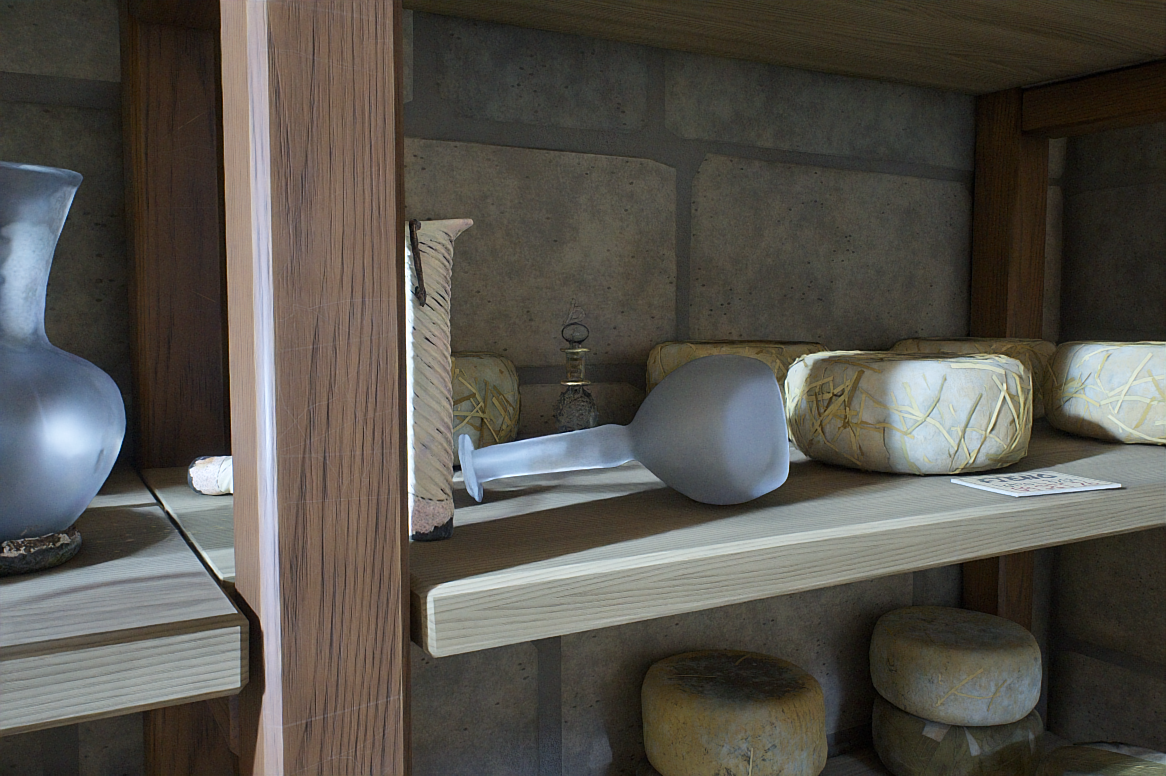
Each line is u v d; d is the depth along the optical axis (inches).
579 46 31.82
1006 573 40.38
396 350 13.48
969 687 34.39
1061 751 32.94
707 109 34.45
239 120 12.99
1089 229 43.28
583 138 32.32
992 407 22.78
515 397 25.21
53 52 24.79
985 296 40.50
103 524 18.04
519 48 30.82
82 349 25.50
